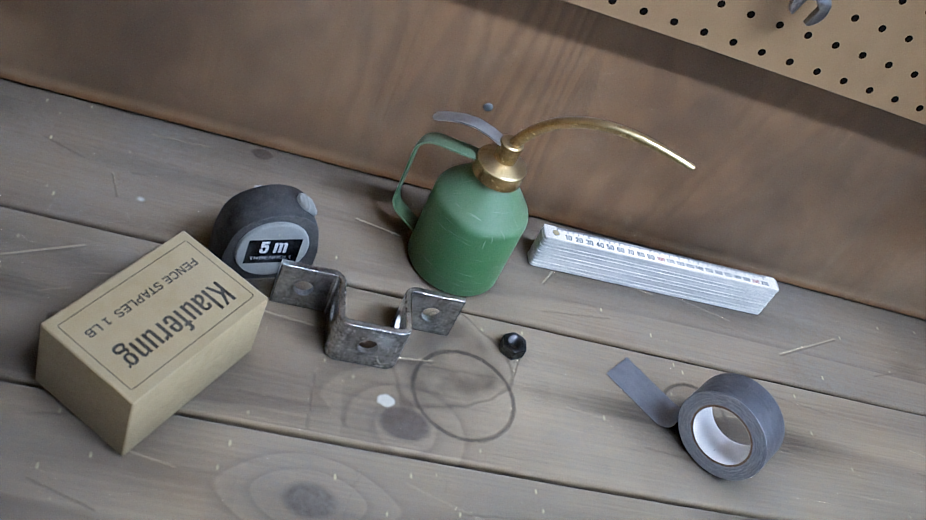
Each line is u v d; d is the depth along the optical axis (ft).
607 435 2.467
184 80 2.538
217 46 2.469
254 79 2.547
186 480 1.967
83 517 1.835
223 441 2.058
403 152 2.739
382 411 2.261
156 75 2.520
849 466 2.719
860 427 2.849
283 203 2.272
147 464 1.958
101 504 1.866
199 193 2.506
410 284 2.568
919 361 3.186
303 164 2.723
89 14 2.385
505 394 2.433
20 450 1.875
